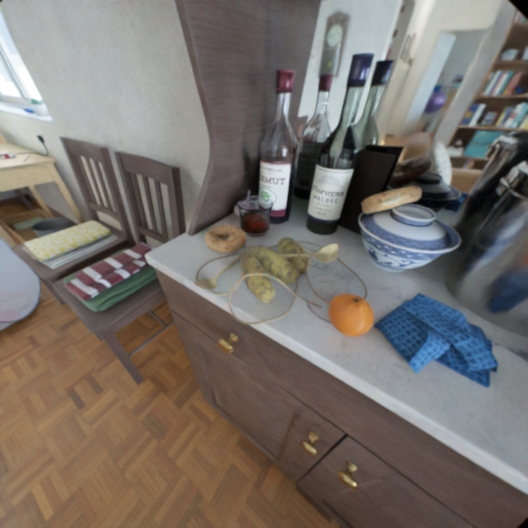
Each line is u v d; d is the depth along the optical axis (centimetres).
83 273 89.1
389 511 42.2
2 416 98.3
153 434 92.8
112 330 85.5
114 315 84.5
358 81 34.4
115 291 87.2
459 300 34.9
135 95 79.6
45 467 85.5
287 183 47.8
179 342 126.0
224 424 95.7
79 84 95.4
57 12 80.5
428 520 36.0
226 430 94.0
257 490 80.6
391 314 31.2
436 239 33.9
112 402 102.0
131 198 105.9
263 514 76.4
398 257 35.5
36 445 90.6
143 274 96.0
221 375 60.4
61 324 134.7
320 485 60.2
